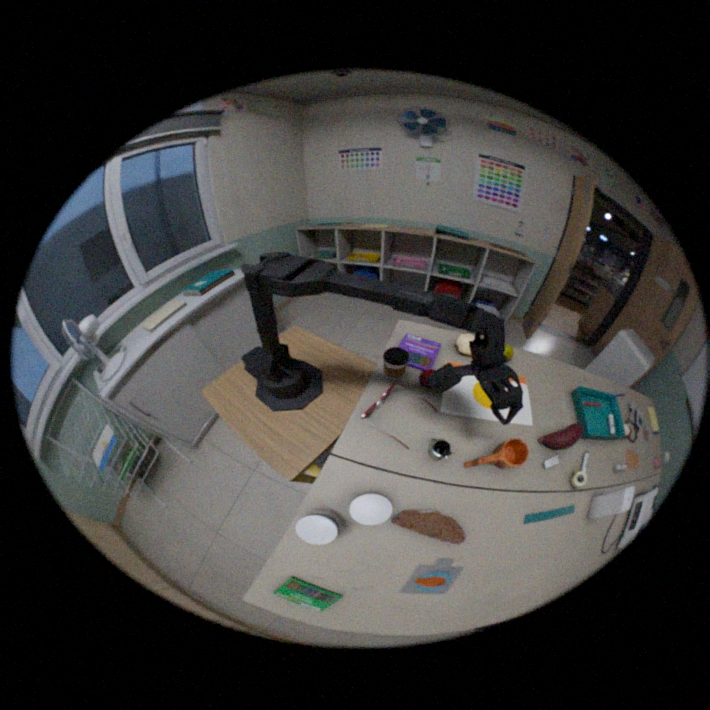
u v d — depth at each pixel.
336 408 0.563
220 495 0.831
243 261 1.407
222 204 0.909
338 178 1.359
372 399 0.547
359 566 0.230
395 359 0.507
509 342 1.753
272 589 0.146
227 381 0.625
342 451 0.444
